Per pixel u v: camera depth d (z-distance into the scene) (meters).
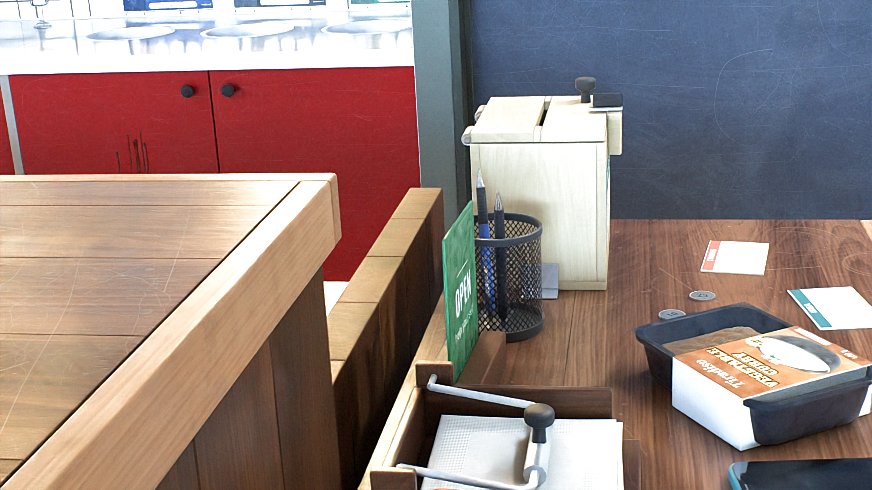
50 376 0.478
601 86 2.471
